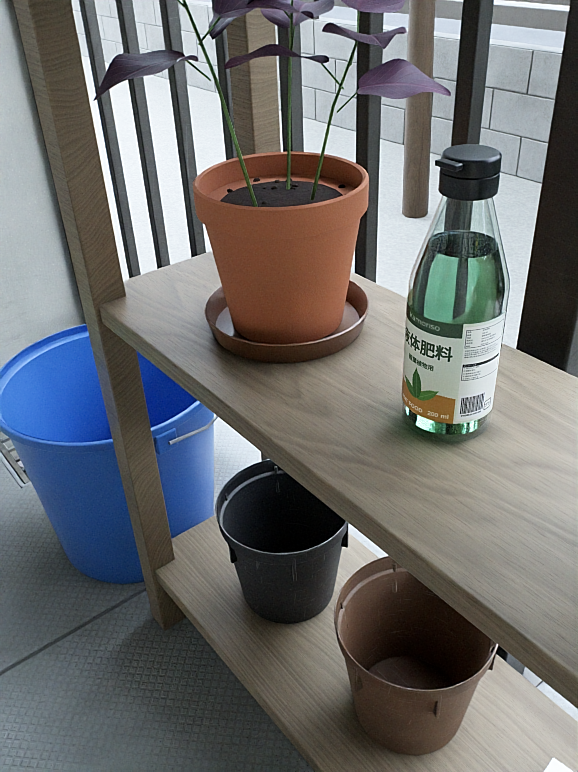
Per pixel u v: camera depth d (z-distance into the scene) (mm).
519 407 459
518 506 386
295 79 665
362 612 631
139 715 746
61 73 502
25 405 887
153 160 955
